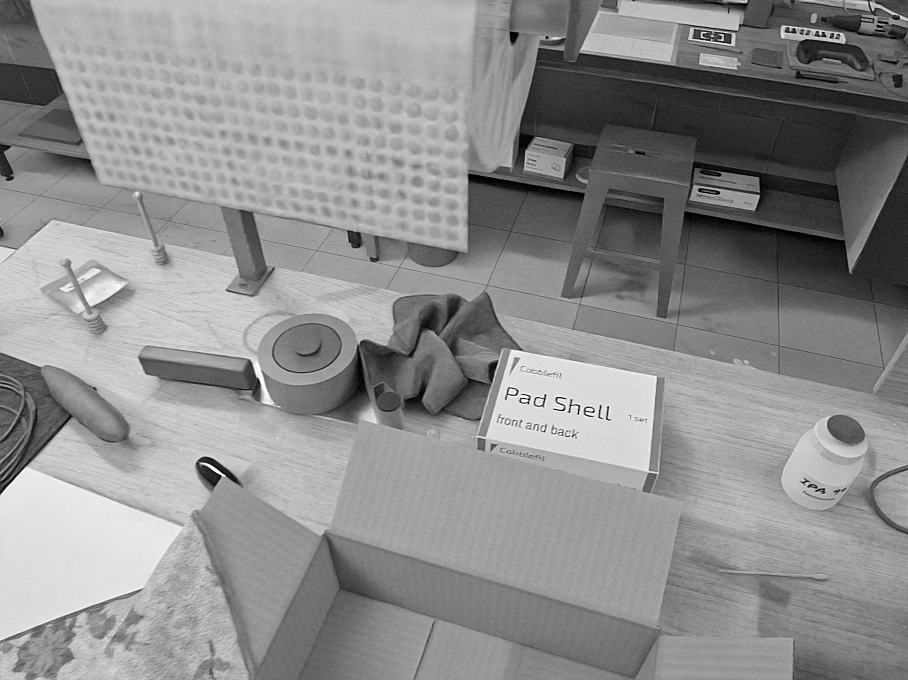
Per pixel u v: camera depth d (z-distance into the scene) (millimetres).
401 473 547
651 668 485
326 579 576
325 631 587
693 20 1729
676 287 2236
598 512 515
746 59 1591
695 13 1737
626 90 2302
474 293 2223
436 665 571
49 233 1003
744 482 696
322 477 706
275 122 465
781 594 613
